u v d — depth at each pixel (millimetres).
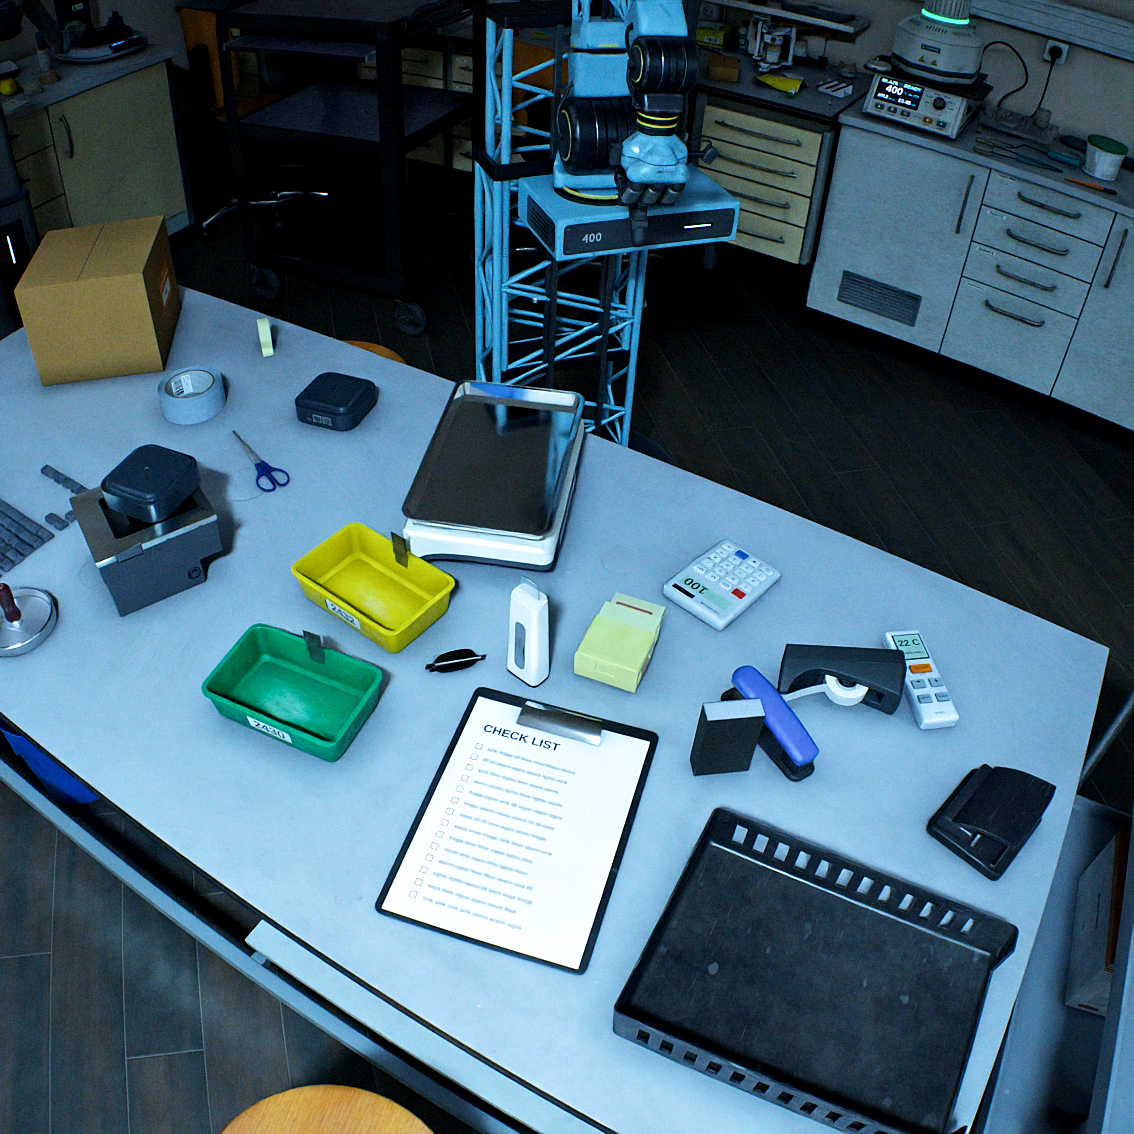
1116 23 2590
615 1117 851
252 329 1780
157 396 1622
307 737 1081
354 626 1252
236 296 3450
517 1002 930
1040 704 1220
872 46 3115
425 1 2748
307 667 1203
